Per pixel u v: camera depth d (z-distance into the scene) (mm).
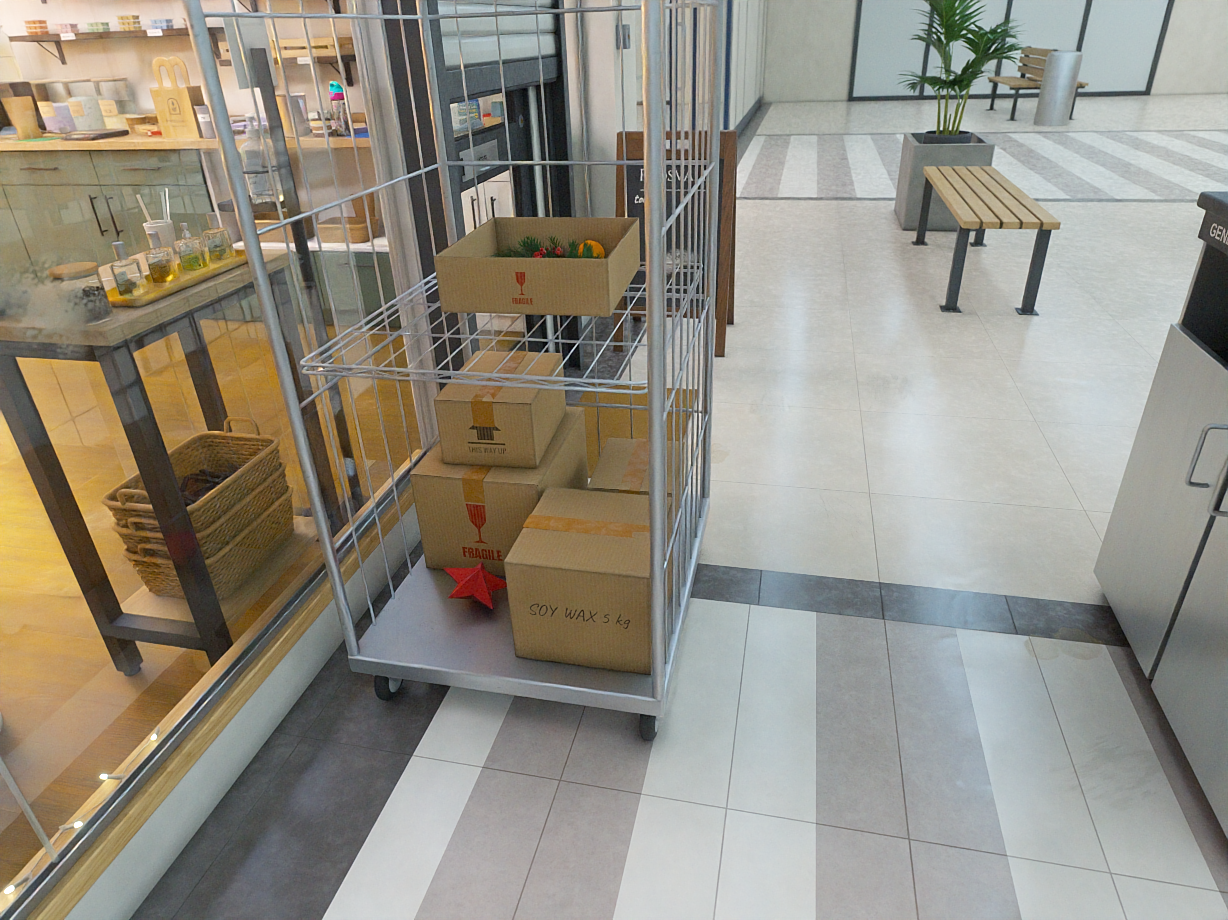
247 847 1426
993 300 4014
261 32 1811
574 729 1641
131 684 1803
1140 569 1694
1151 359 3266
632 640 1505
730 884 1333
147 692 1779
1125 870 1330
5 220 4112
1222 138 8654
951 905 1288
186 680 1808
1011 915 1270
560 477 1860
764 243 5228
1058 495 2371
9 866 1410
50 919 1166
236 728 1548
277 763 1591
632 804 1477
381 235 3991
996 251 4845
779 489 2458
